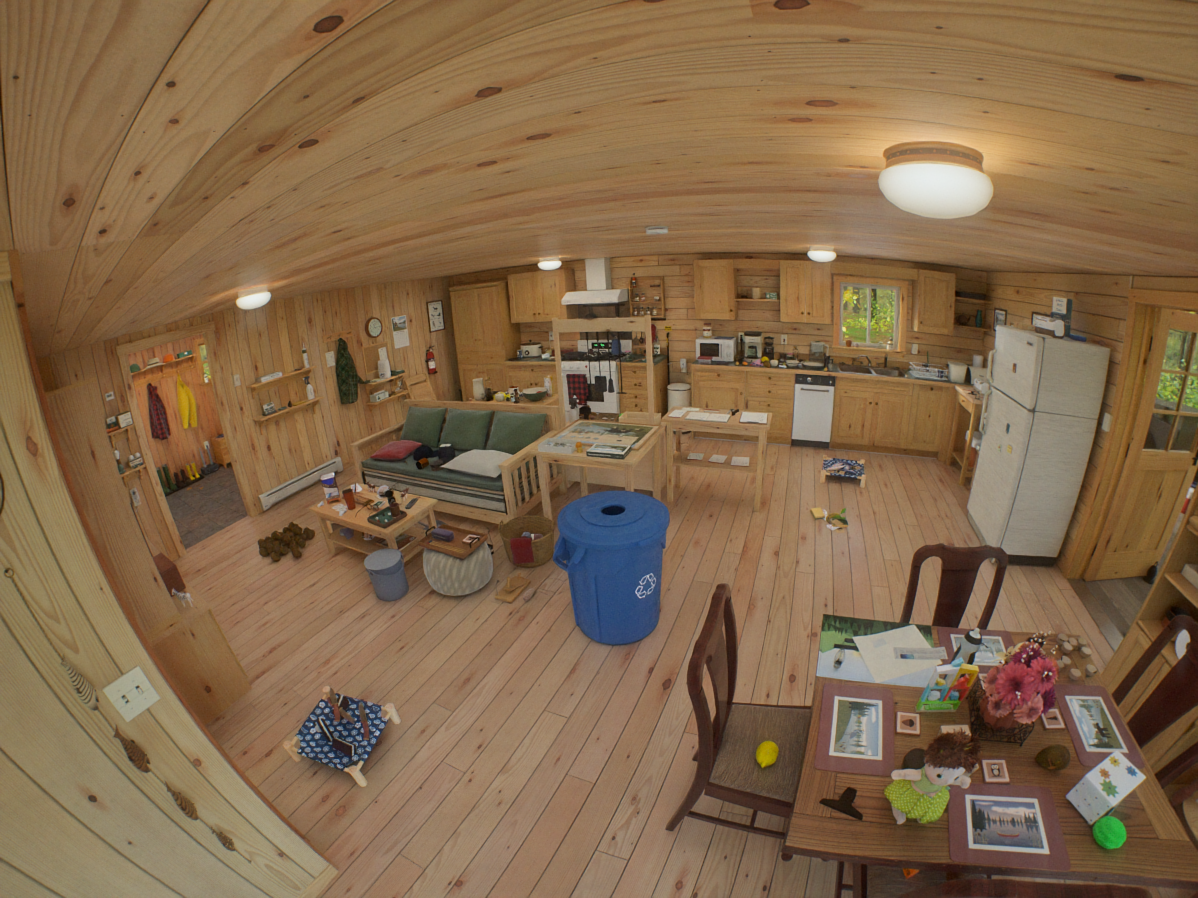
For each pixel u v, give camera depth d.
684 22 0.349
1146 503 1.745
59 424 1.096
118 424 2.688
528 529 3.539
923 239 2.098
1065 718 0.759
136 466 2.798
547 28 0.359
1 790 0.331
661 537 2.264
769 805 1.103
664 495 4.227
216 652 1.824
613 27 0.364
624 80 0.513
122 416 2.645
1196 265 0.837
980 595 2.308
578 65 0.459
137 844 0.547
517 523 3.504
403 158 0.753
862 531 3.314
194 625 1.720
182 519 4.072
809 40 0.353
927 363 4.495
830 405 4.737
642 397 5.657
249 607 2.727
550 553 3.339
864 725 1.011
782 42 0.369
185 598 1.753
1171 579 0.929
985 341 4.084
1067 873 0.425
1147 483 1.711
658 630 2.574
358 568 3.289
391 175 0.854
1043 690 0.694
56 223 0.393
